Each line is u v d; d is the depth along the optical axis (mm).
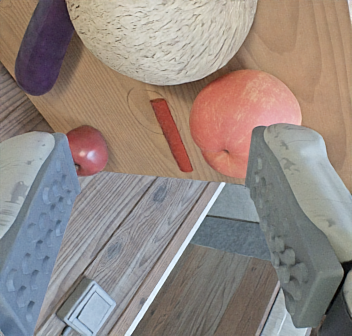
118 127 438
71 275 604
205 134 247
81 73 397
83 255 621
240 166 253
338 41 226
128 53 179
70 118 486
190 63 184
